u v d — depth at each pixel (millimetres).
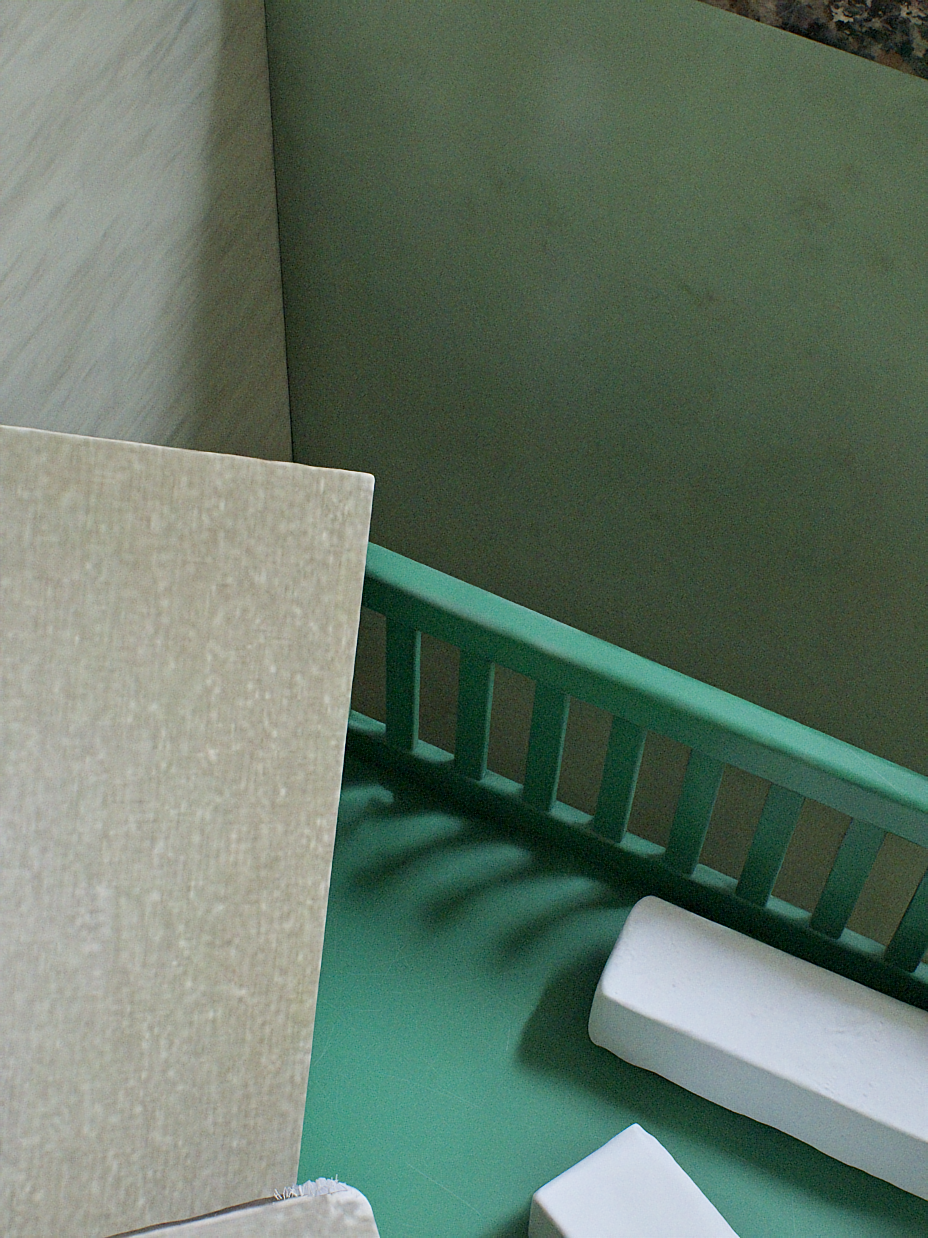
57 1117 440
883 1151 506
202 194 539
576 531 646
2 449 412
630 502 622
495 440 628
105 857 441
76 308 496
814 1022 507
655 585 649
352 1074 531
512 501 649
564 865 566
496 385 607
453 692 762
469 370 607
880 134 470
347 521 477
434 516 676
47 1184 440
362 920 555
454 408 625
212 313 576
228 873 464
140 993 451
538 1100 529
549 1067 534
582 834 556
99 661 434
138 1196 457
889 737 656
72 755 432
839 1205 517
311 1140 521
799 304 524
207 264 559
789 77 469
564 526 647
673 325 551
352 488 477
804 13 453
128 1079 451
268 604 464
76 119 460
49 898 432
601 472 616
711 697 481
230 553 455
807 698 660
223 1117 471
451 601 493
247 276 589
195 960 461
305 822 478
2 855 423
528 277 563
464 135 531
